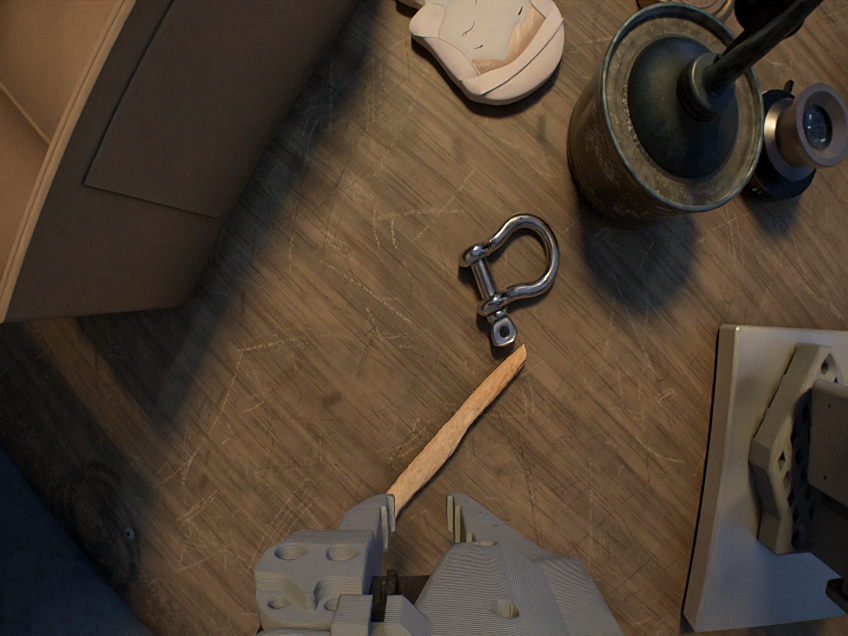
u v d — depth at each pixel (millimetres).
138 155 128
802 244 179
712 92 111
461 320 202
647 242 190
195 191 169
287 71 177
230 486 223
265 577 66
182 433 224
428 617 57
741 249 184
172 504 229
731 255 185
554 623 62
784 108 155
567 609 67
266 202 207
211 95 144
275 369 214
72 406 233
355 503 216
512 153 193
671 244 188
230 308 214
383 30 193
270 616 60
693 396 193
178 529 230
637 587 204
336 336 209
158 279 180
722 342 183
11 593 199
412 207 200
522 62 178
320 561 71
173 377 221
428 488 211
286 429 216
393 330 206
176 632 239
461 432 197
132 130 119
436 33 182
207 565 230
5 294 107
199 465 224
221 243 211
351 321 208
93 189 118
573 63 186
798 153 147
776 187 167
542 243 195
